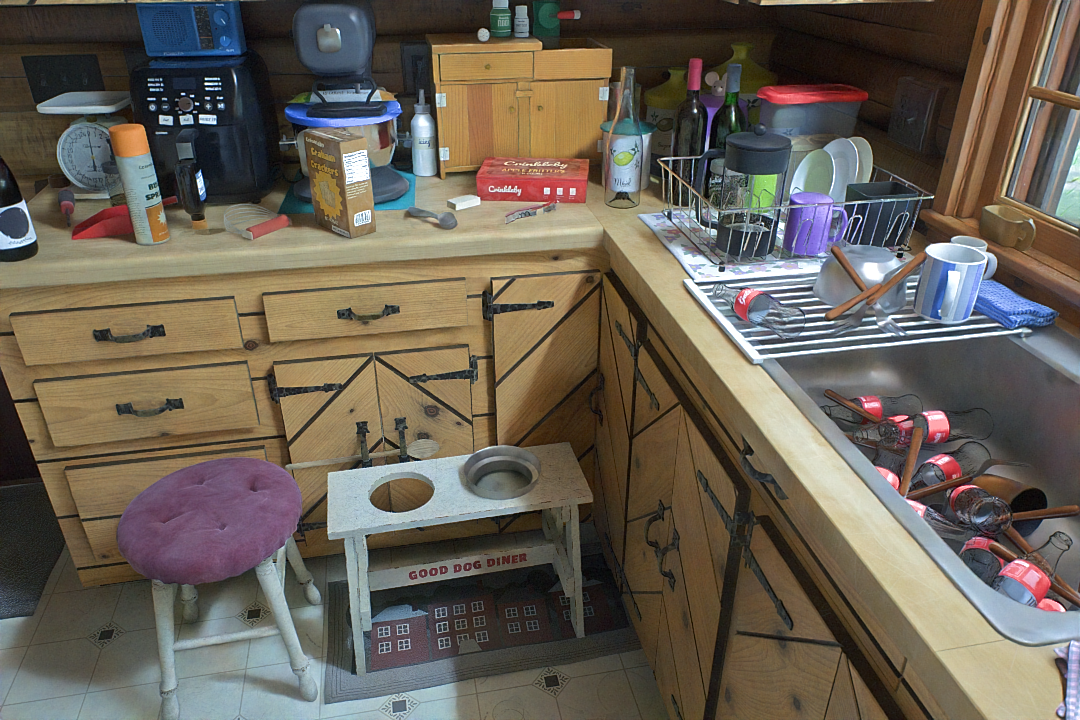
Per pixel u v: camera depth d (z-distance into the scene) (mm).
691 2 2142
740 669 1201
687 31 2188
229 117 1729
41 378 1657
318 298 1670
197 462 1799
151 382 1687
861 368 1558
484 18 2062
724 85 1918
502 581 2068
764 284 1448
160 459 1783
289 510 1633
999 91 1453
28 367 1641
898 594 796
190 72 1703
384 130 1784
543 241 1701
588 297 1789
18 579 2070
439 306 1732
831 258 1365
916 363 1507
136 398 1697
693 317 1336
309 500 1902
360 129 1740
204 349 1675
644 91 2242
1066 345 1246
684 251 1578
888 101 1750
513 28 2096
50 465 1754
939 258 1249
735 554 1207
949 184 1556
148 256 1568
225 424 1767
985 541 1086
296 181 1979
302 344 1734
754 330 1271
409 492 1948
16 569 2103
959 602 787
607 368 1803
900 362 1539
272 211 1802
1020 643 740
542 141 2018
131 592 2039
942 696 728
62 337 1605
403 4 2008
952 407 1415
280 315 1671
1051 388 1206
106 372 1678
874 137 1831
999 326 1306
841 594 938
